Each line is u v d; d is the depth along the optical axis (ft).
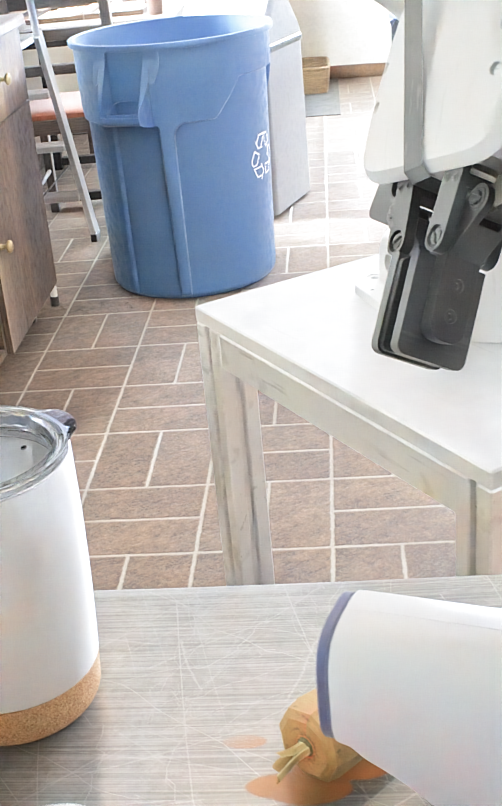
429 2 1.496
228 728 1.544
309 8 21.579
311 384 3.176
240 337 3.469
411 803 1.389
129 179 11.198
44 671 1.485
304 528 7.527
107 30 11.948
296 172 14.260
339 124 18.365
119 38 12.074
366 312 3.513
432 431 2.776
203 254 11.414
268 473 8.234
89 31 11.740
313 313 3.542
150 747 1.522
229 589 1.846
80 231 14.133
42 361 10.472
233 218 11.381
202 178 11.078
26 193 10.444
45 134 13.417
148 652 1.710
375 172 1.553
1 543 1.382
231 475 3.826
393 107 1.529
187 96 10.655
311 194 14.740
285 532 7.503
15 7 12.615
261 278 11.958
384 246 3.550
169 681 1.645
